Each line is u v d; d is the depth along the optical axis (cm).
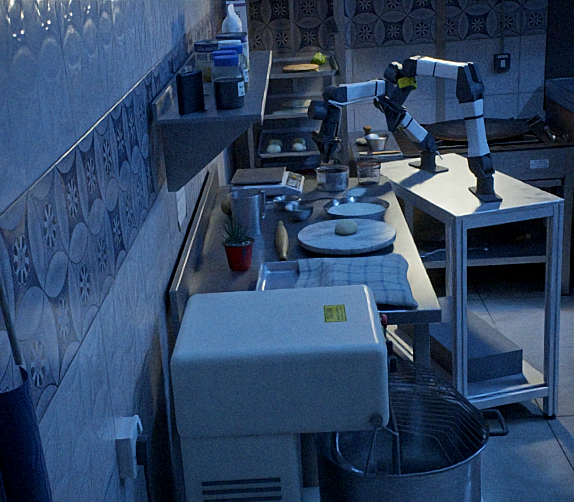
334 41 498.1
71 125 154.4
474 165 336.9
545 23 500.9
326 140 352.3
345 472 206.2
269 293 223.5
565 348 415.0
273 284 262.5
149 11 245.0
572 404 367.9
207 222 321.1
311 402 195.3
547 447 339.5
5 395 94.4
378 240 283.1
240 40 295.0
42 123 137.5
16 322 120.2
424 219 535.6
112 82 190.4
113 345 176.5
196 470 201.2
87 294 158.3
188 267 263.7
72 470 143.8
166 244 248.9
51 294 136.7
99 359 164.6
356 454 239.2
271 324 205.6
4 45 122.8
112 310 177.2
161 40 263.1
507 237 493.6
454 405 229.3
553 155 449.1
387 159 453.0
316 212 328.6
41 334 130.7
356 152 462.9
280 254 278.4
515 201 332.0
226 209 327.5
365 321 203.9
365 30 502.5
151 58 243.0
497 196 335.9
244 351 193.5
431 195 346.5
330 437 220.1
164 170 253.1
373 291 243.7
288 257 284.4
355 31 502.7
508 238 492.0
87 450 153.3
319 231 295.5
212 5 433.9
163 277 240.6
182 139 241.7
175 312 239.9
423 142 377.1
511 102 514.1
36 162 133.2
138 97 219.6
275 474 201.3
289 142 489.1
